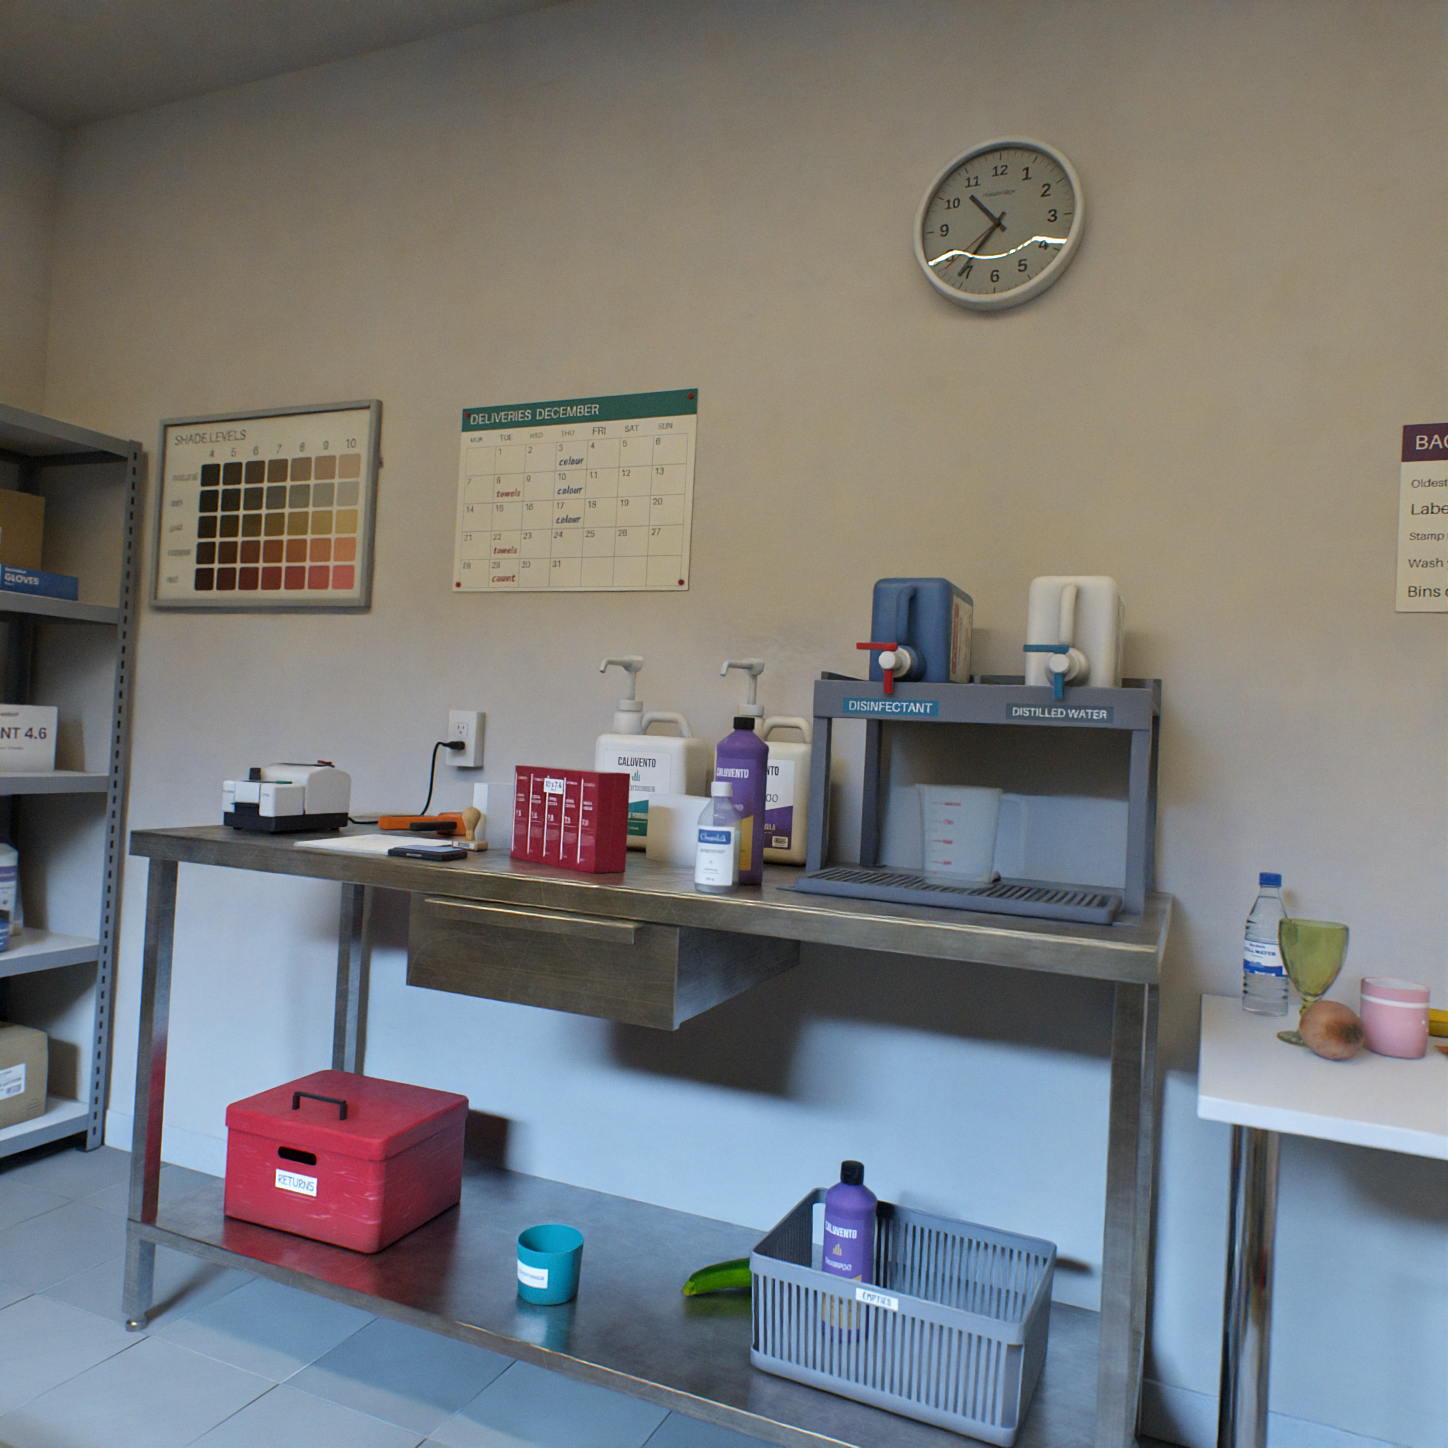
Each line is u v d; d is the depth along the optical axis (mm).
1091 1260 1898
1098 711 1584
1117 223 1943
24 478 2998
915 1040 2032
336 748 2600
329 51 2640
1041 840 1956
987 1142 1974
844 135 2151
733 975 1759
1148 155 1926
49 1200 2509
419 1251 1935
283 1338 2001
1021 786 1973
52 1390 1815
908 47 2106
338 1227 1936
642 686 2284
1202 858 1852
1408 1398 1708
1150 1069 1796
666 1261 1945
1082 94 1974
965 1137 1990
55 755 2986
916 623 1780
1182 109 1907
